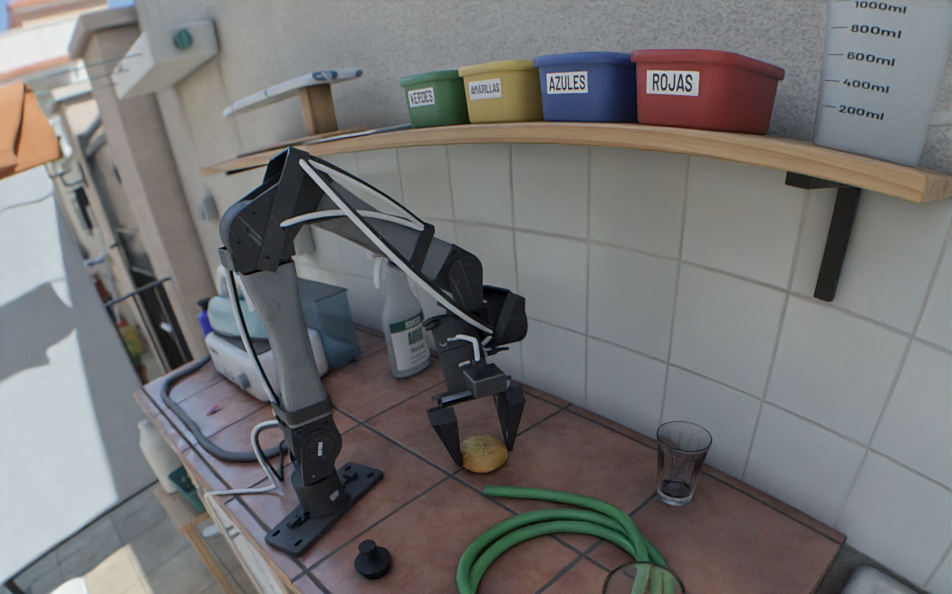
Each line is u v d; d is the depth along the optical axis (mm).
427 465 774
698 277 591
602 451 787
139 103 1179
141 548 1973
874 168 259
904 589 626
